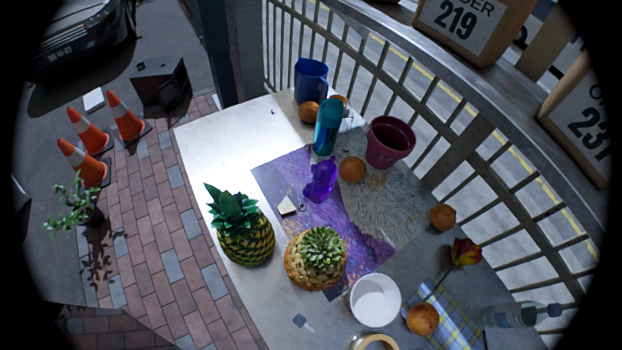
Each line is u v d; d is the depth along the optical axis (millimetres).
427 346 423
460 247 517
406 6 450
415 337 435
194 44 2643
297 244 420
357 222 586
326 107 560
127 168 1541
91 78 2141
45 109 1793
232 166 643
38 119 1700
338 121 575
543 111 235
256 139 707
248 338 1060
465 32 288
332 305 469
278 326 432
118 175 1494
